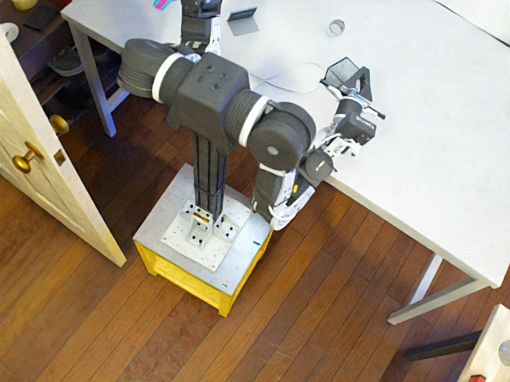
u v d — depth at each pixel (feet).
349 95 3.471
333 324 6.295
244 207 5.139
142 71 2.890
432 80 4.669
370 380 6.034
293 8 4.884
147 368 5.879
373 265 6.663
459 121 4.499
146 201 6.760
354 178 4.148
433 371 6.130
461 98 4.617
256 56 4.582
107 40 4.566
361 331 6.285
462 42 4.937
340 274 6.575
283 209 3.331
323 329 6.259
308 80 4.519
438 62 4.777
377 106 4.472
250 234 5.062
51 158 3.386
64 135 7.064
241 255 4.965
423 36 4.905
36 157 3.696
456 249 3.967
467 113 4.549
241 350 6.071
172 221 5.047
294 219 6.837
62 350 5.860
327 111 4.397
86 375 5.769
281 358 6.070
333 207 6.959
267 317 6.266
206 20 3.383
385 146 4.304
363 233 6.839
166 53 2.927
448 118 4.500
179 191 5.185
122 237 6.526
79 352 5.873
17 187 6.583
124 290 6.245
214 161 3.482
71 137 7.060
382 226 6.906
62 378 5.721
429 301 5.049
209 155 3.504
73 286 6.201
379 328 6.317
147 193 6.809
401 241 6.838
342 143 3.343
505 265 3.945
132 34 4.580
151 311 6.170
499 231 4.069
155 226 5.010
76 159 6.925
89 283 6.237
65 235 6.464
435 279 6.651
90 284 6.234
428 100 4.562
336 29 4.816
